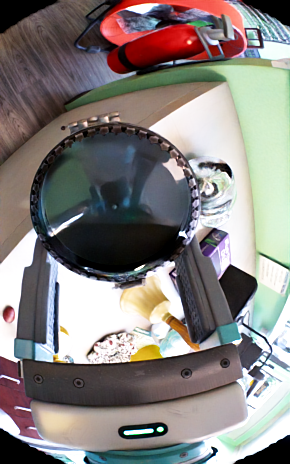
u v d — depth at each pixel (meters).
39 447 0.355
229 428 0.051
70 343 0.277
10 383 0.834
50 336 0.100
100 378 0.068
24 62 0.625
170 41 0.311
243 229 0.513
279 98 0.249
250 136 0.370
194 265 0.124
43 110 0.840
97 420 0.054
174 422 0.056
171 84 0.401
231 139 0.351
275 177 0.396
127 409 0.060
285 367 3.061
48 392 0.059
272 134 0.323
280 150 0.335
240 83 0.284
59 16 0.519
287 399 2.418
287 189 0.390
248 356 1.002
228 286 0.503
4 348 0.216
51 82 0.788
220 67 0.282
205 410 0.060
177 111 0.257
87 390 0.064
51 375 0.065
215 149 0.333
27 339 0.081
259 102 0.289
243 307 0.456
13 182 0.388
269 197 0.454
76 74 0.843
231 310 0.468
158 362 0.076
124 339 0.344
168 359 0.077
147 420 0.056
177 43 0.310
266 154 0.372
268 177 0.413
